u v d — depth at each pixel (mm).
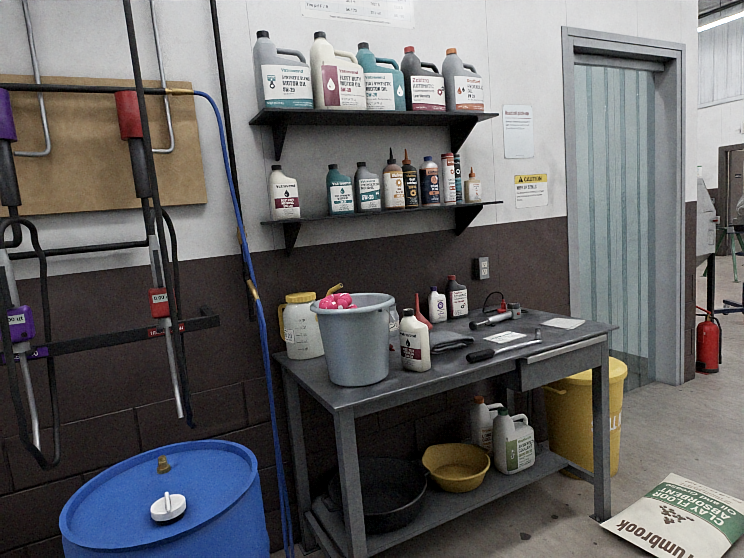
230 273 1875
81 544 993
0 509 1585
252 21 1831
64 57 1563
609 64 2908
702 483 2274
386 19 2093
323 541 1833
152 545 989
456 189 2213
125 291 1708
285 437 2039
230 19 1793
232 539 1093
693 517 1920
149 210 1630
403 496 2036
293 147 1949
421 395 1559
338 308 1487
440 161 2291
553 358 1809
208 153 1798
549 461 2214
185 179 1744
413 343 1593
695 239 3357
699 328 3554
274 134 1885
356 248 2122
